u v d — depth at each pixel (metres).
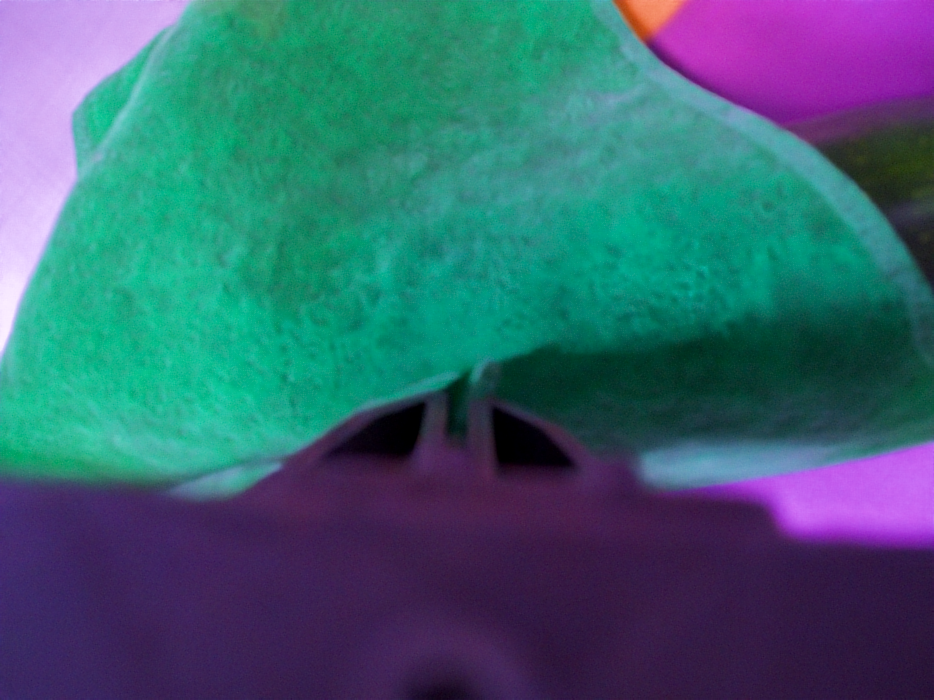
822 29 0.135
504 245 0.101
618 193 0.100
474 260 0.100
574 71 0.124
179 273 0.104
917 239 0.088
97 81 0.151
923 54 0.133
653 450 0.110
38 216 0.154
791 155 0.094
